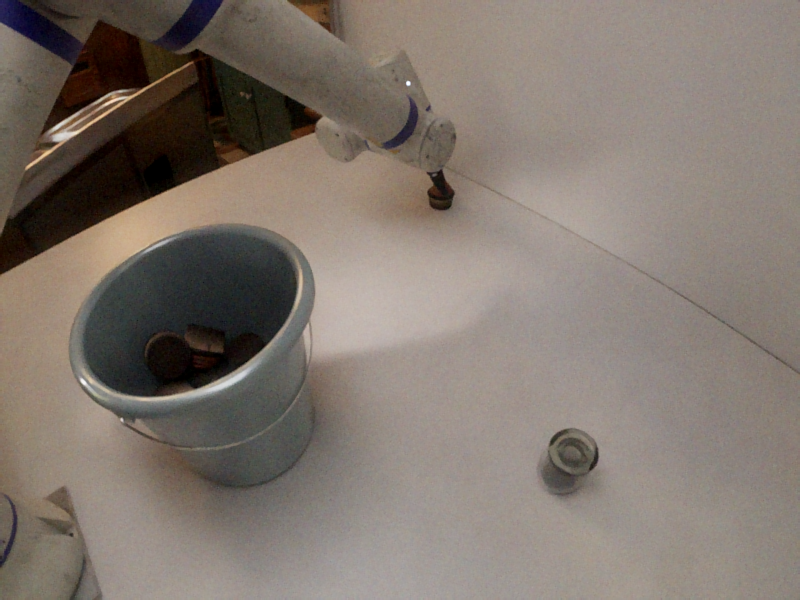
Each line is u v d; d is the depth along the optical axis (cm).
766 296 66.8
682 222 75.4
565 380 68.8
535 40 80.4
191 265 56.4
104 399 35.4
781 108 51.7
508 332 76.7
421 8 97.6
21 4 30.9
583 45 73.2
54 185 122.0
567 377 69.3
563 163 91.1
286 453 54.8
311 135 139.8
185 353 52.7
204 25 34.9
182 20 33.3
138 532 50.4
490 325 78.0
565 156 89.8
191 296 58.8
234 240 55.0
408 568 48.9
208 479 57.1
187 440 43.4
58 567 41.2
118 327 49.5
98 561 46.7
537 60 82.7
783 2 45.9
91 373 37.7
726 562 44.9
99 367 42.5
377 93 57.6
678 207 74.7
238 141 310.1
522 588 46.3
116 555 47.6
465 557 49.7
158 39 34.9
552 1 72.6
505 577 47.5
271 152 131.5
